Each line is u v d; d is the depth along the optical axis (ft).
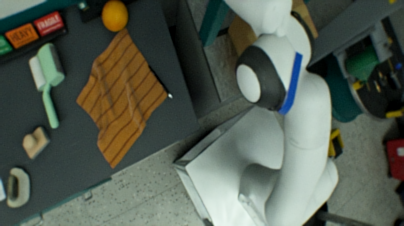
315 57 5.005
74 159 2.543
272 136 3.143
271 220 1.784
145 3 2.980
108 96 2.667
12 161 2.387
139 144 2.720
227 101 5.088
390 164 6.766
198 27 3.503
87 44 2.756
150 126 2.774
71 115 2.604
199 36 3.488
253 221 2.927
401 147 6.362
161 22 2.984
